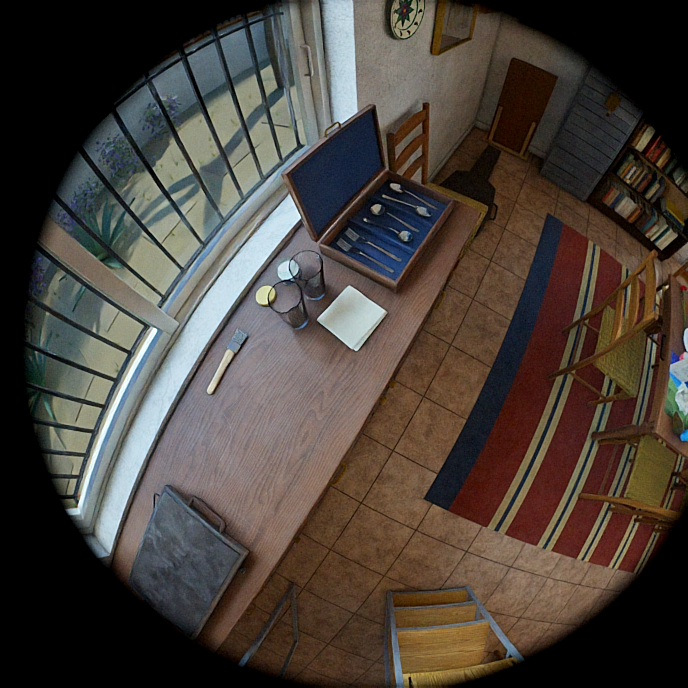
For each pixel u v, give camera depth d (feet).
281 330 2.852
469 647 2.793
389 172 3.287
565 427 5.369
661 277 6.626
